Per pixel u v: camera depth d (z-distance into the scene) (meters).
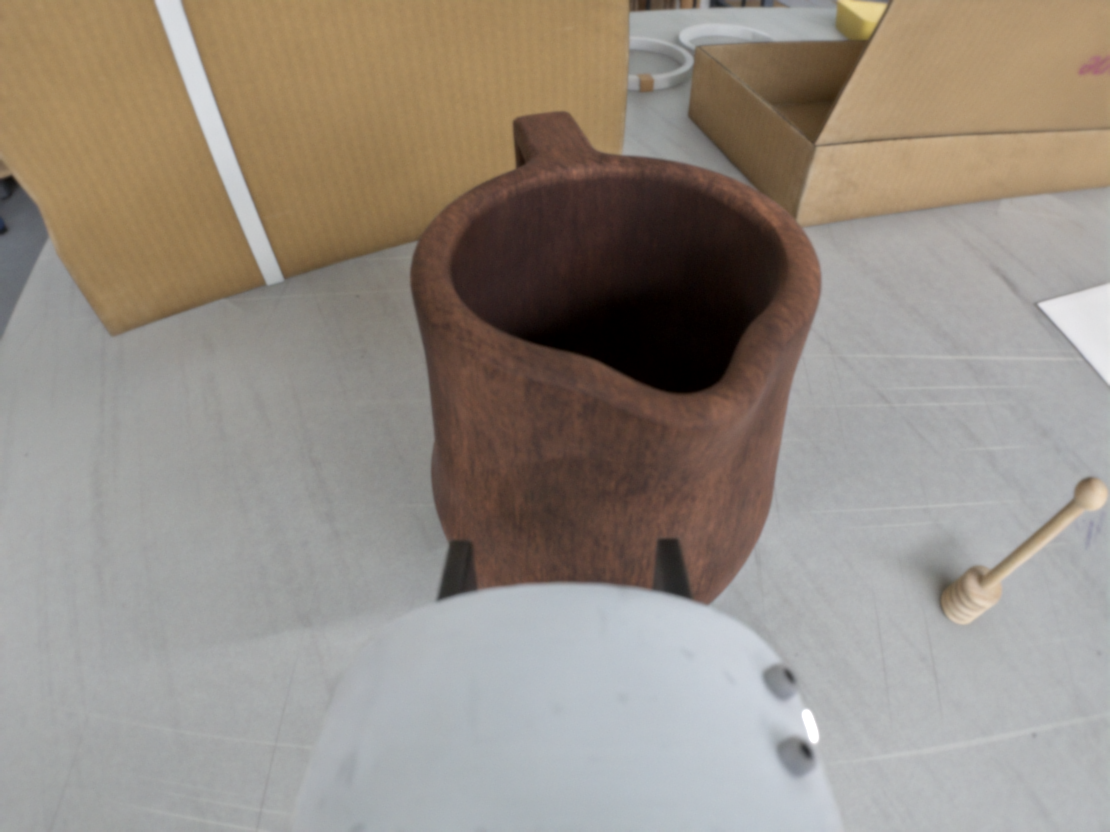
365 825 0.059
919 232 0.449
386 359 0.376
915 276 0.417
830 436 0.334
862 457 0.325
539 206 0.196
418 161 0.399
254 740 0.243
